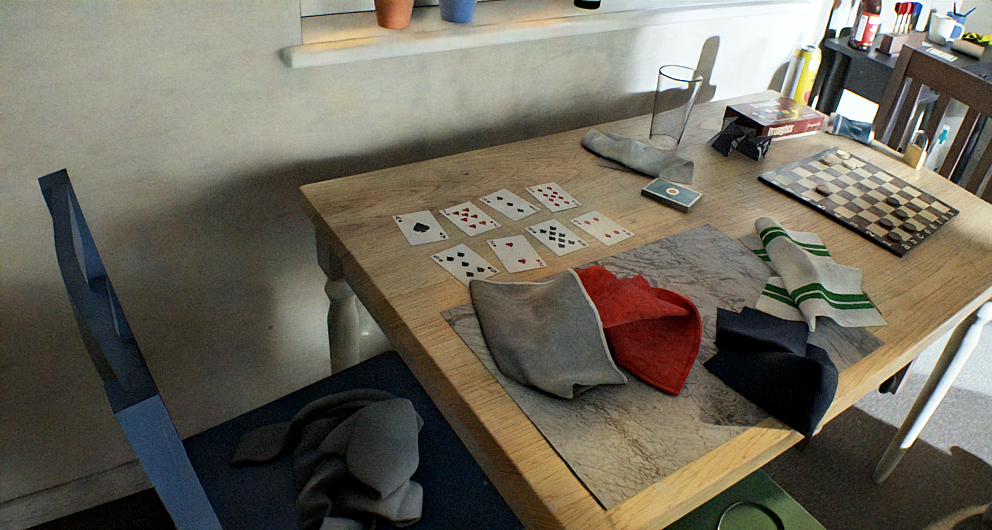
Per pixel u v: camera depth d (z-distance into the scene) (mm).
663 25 1608
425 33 1265
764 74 1930
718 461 723
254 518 956
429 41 1244
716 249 1069
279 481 1012
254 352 1463
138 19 1000
